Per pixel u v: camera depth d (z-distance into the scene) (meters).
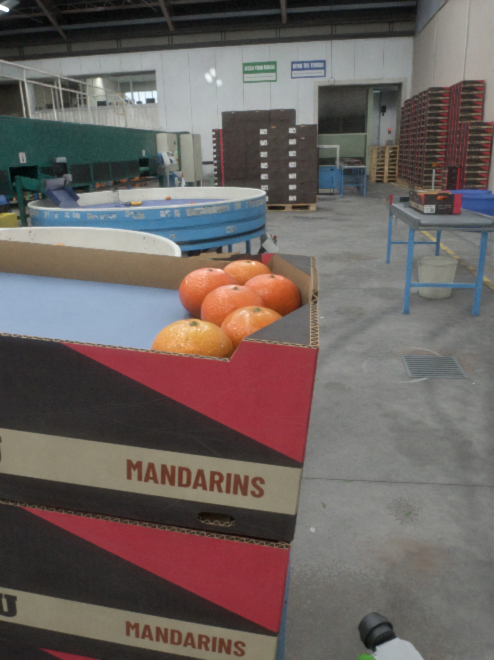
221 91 22.505
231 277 0.536
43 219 3.977
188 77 22.484
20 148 4.665
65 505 0.401
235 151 13.738
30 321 0.500
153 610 0.422
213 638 0.424
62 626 0.444
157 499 0.389
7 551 0.423
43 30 22.551
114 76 23.441
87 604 0.431
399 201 6.005
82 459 0.384
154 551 0.400
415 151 15.101
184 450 0.371
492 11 11.466
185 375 0.350
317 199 13.018
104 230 2.683
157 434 0.369
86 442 0.379
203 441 0.366
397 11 20.864
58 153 5.363
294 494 0.372
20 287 0.603
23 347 0.358
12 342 0.358
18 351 0.360
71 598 0.431
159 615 0.423
